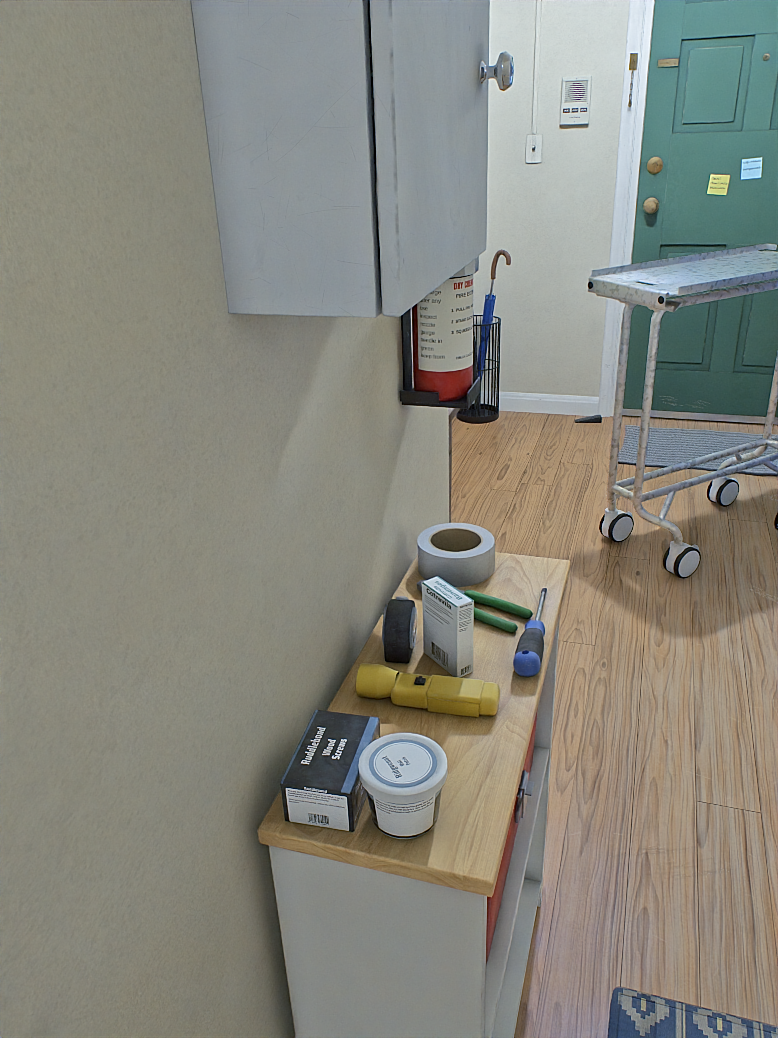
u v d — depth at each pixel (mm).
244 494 753
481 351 3935
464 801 836
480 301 3990
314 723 874
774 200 3441
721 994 1411
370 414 1072
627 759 1924
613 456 2600
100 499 553
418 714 960
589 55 3414
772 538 2856
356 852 785
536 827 1493
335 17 569
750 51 3257
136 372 577
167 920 697
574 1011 1395
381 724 947
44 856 534
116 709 595
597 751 1952
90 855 582
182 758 693
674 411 3939
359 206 619
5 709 487
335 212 627
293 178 625
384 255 631
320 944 882
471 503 3211
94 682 567
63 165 487
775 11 3170
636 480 2532
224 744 766
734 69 3292
